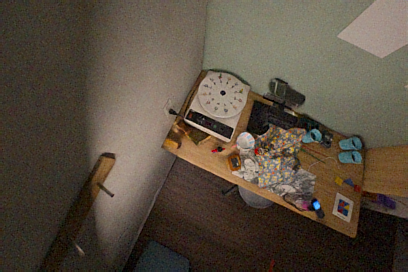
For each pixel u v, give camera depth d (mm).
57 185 230
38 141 173
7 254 175
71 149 234
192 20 476
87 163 288
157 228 1323
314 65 557
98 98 249
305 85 674
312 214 713
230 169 732
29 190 183
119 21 216
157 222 1339
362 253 1237
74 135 229
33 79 141
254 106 873
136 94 365
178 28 413
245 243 1289
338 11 363
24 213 185
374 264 1203
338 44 440
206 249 1273
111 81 262
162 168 1119
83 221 324
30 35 122
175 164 1506
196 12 476
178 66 552
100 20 186
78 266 405
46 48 141
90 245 436
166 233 1311
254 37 581
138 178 659
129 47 266
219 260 1245
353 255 1235
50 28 136
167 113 665
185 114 875
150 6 264
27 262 215
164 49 395
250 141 781
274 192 747
